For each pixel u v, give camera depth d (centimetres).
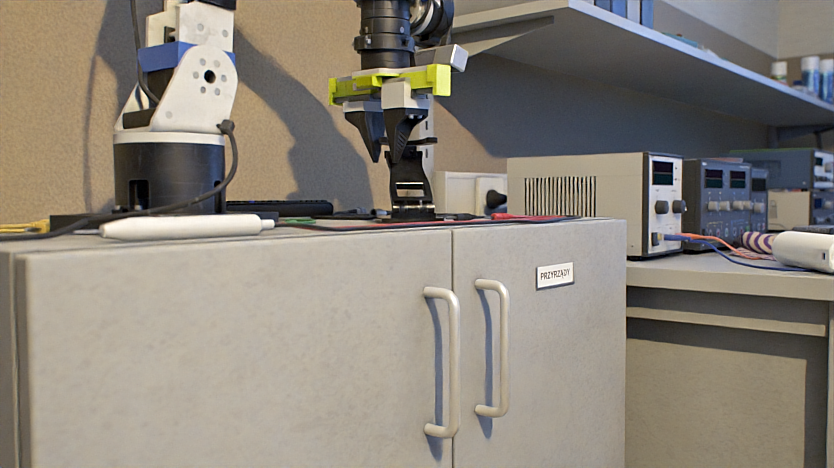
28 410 42.8
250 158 109.3
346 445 62.0
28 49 85.1
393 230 68.8
